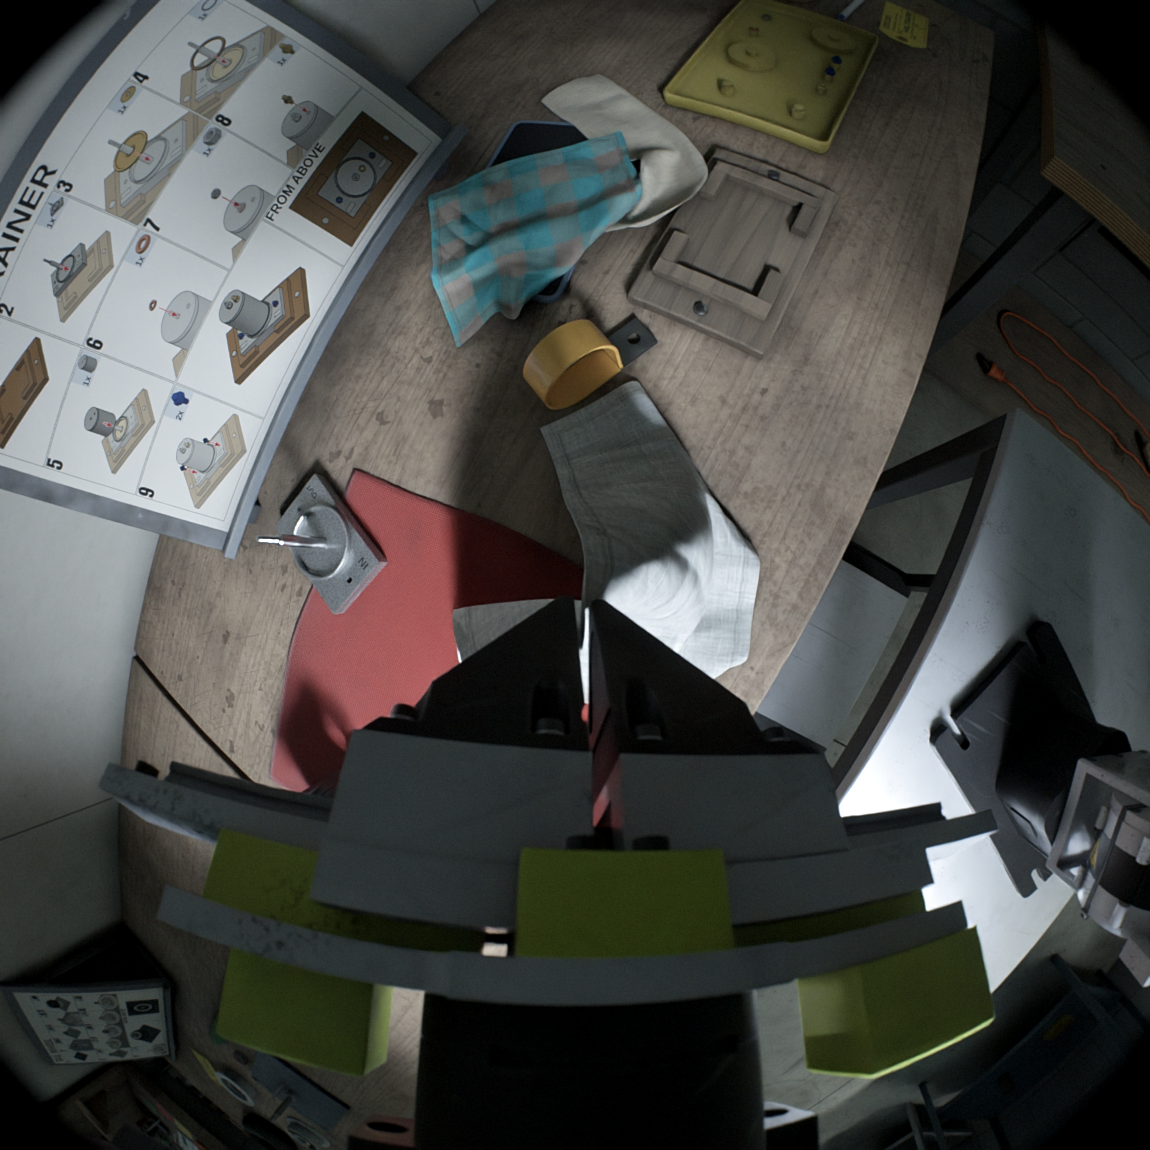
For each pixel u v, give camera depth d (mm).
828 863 69
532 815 73
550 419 352
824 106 285
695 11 303
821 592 315
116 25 97
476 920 59
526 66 347
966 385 823
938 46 240
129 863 518
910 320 290
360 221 336
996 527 260
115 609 429
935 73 250
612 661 113
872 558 892
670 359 332
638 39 320
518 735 86
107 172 176
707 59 305
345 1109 441
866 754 289
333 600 379
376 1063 61
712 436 328
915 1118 893
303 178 284
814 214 284
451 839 68
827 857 69
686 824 74
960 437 337
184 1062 585
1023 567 255
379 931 62
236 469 370
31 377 209
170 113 181
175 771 79
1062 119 197
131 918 541
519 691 98
